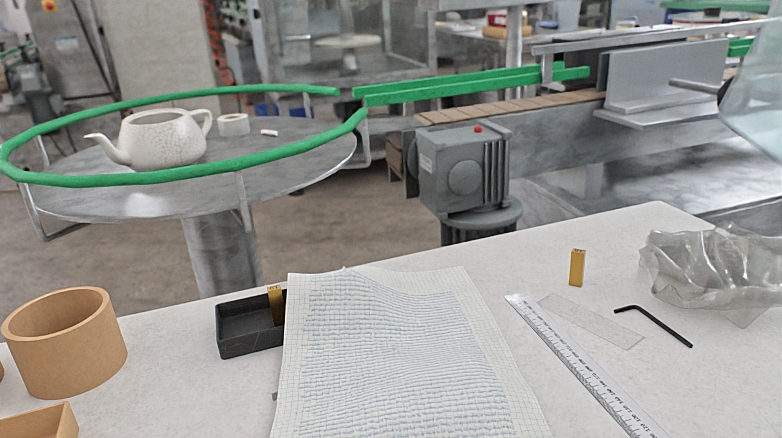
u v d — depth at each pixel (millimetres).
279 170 808
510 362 475
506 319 537
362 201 2891
